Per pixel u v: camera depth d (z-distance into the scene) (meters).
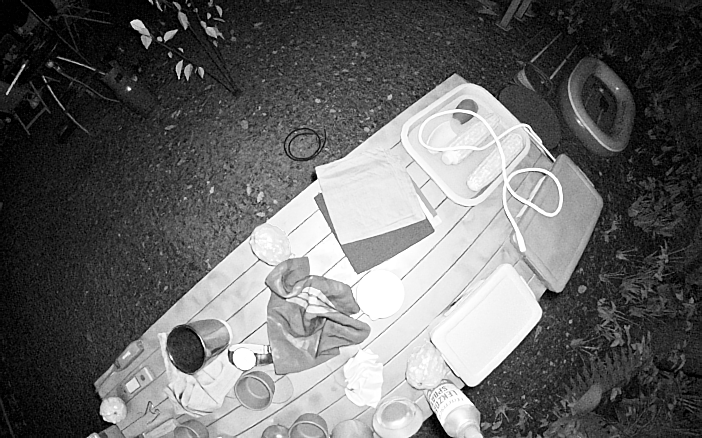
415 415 0.307
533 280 0.366
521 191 0.410
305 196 0.428
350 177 0.421
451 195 0.385
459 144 0.388
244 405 0.304
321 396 0.337
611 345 0.833
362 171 0.422
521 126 0.414
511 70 1.454
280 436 0.288
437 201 0.414
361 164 0.430
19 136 1.767
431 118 0.446
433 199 0.415
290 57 1.549
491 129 0.388
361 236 0.388
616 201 1.152
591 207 0.330
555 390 0.893
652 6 0.901
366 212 0.397
